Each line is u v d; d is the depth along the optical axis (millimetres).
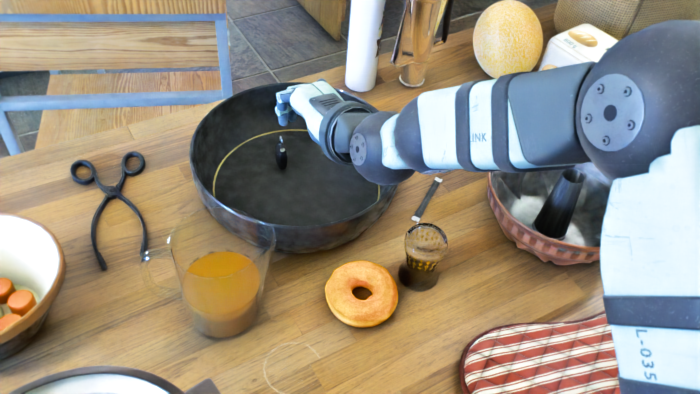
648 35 336
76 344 855
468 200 1079
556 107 386
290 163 1100
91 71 2696
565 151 392
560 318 933
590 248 894
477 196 1087
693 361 315
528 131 408
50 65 1401
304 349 869
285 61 2847
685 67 316
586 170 1069
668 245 321
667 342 326
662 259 325
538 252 946
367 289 942
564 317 935
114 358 845
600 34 1233
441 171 555
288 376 842
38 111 2508
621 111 331
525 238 931
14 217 862
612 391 830
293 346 871
